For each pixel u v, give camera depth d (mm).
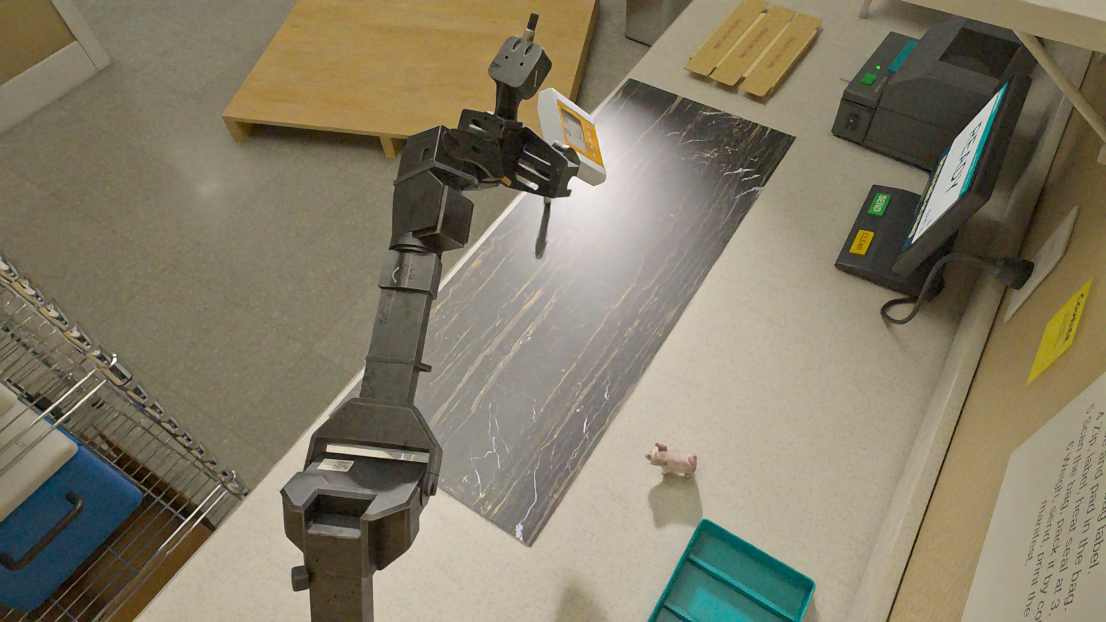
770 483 905
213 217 2451
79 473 1134
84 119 2774
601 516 889
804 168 1222
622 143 1273
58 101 2842
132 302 2253
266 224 2423
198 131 2711
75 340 916
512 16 2859
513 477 921
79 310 2243
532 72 685
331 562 515
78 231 2437
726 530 844
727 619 812
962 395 856
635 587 839
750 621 810
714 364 1008
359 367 2083
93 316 2227
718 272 1101
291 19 2902
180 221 2446
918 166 1214
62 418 959
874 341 1019
